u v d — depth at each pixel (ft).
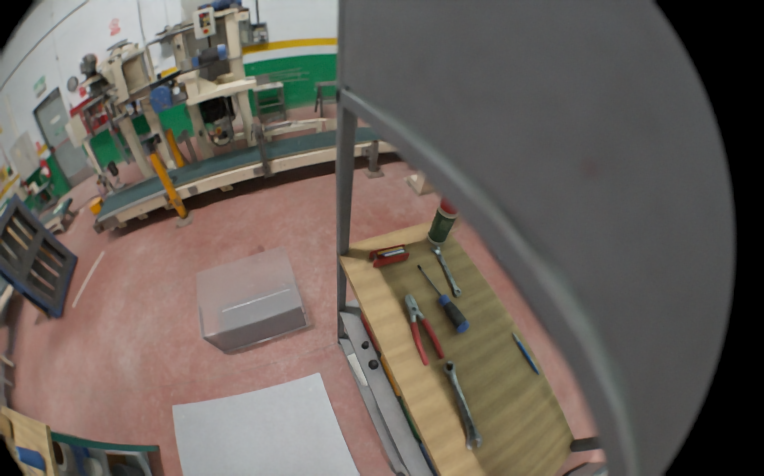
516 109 0.314
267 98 11.543
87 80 2.535
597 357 0.232
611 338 0.203
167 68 7.438
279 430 3.199
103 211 5.284
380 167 8.388
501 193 0.418
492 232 0.467
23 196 5.216
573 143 0.233
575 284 0.283
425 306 1.786
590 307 0.252
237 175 6.555
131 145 5.845
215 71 5.640
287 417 3.379
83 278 4.739
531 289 0.386
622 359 0.171
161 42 3.932
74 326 3.658
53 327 3.343
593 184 0.219
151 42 3.674
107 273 4.995
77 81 4.706
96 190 8.061
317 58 10.728
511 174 0.379
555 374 3.587
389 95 0.688
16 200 2.078
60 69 3.328
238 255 5.682
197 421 3.094
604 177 0.196
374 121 0.836
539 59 0.221
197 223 6.394
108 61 3.319
